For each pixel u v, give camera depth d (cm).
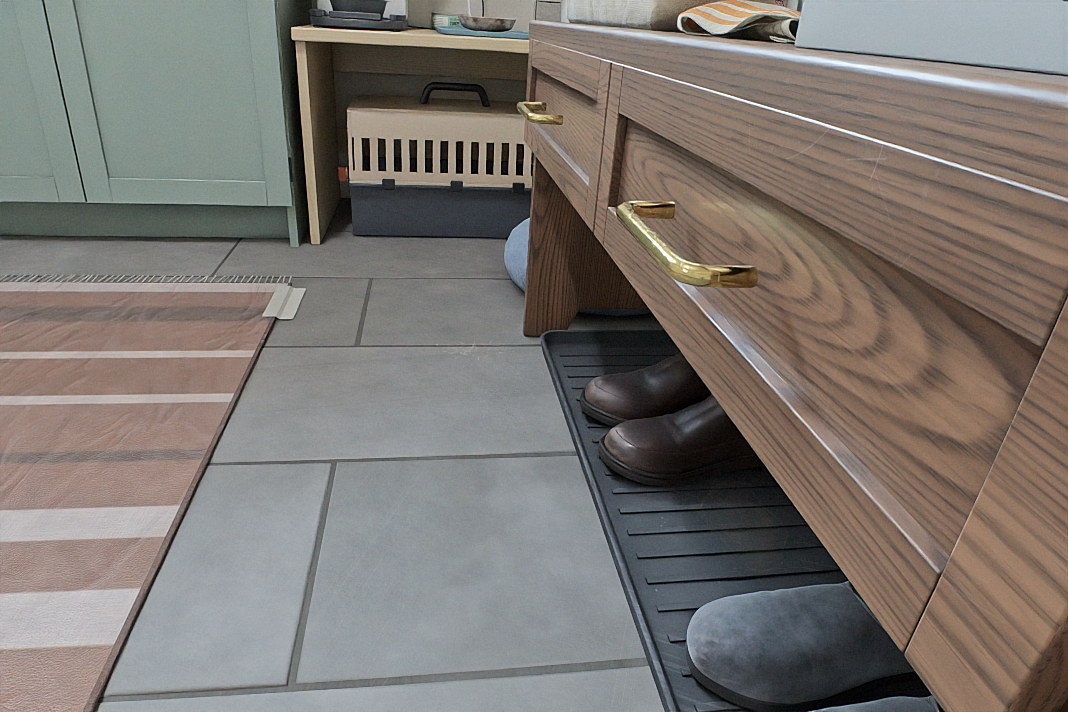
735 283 29.2
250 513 70.3
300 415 87.5
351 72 172.4
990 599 16.9
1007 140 16.5
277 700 51.6
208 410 85.9
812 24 29.5
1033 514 15.7
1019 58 24.0
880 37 27.5
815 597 54.6
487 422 89.0
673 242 41.4
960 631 17.9
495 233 159.5
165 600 59.3
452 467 79.8
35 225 142.3
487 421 89.2
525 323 112.1
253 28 124.6
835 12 28.6
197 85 128.3
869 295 23.0
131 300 114.7
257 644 55.9
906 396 21.2
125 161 132.6
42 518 66.4
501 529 70.8
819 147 24.5
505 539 69.5
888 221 20.8
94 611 56.9
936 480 19.9
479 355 106.1
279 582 62.2
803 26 29.8
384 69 169.9
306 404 90.0
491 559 66.8
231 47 126.2
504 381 99.2
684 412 80.8
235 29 124.9
